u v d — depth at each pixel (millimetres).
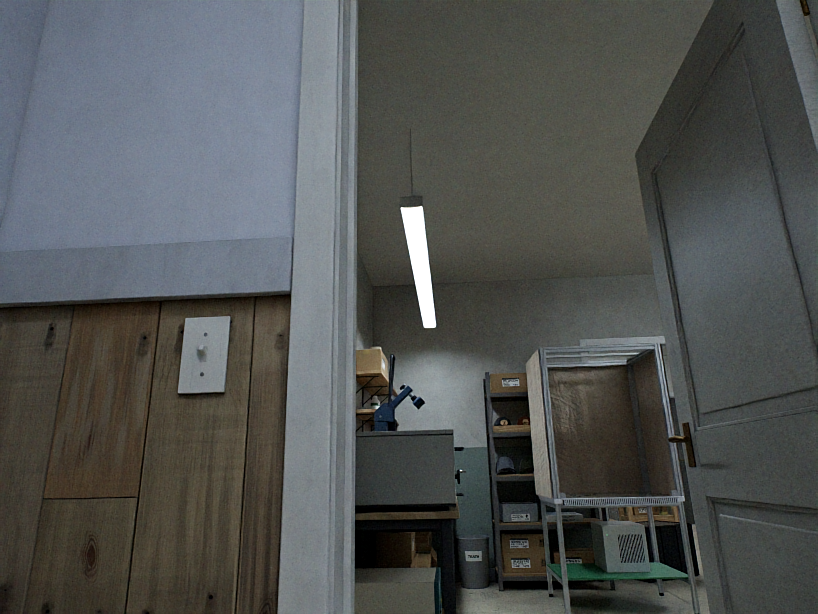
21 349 838
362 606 2066
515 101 2804
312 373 776
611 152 3280
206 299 838
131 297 826
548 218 4129
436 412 5136
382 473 2095
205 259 835
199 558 730
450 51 2459
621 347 3968
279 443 765
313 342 789
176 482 762
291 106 927
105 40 1001
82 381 814
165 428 785
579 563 4121
